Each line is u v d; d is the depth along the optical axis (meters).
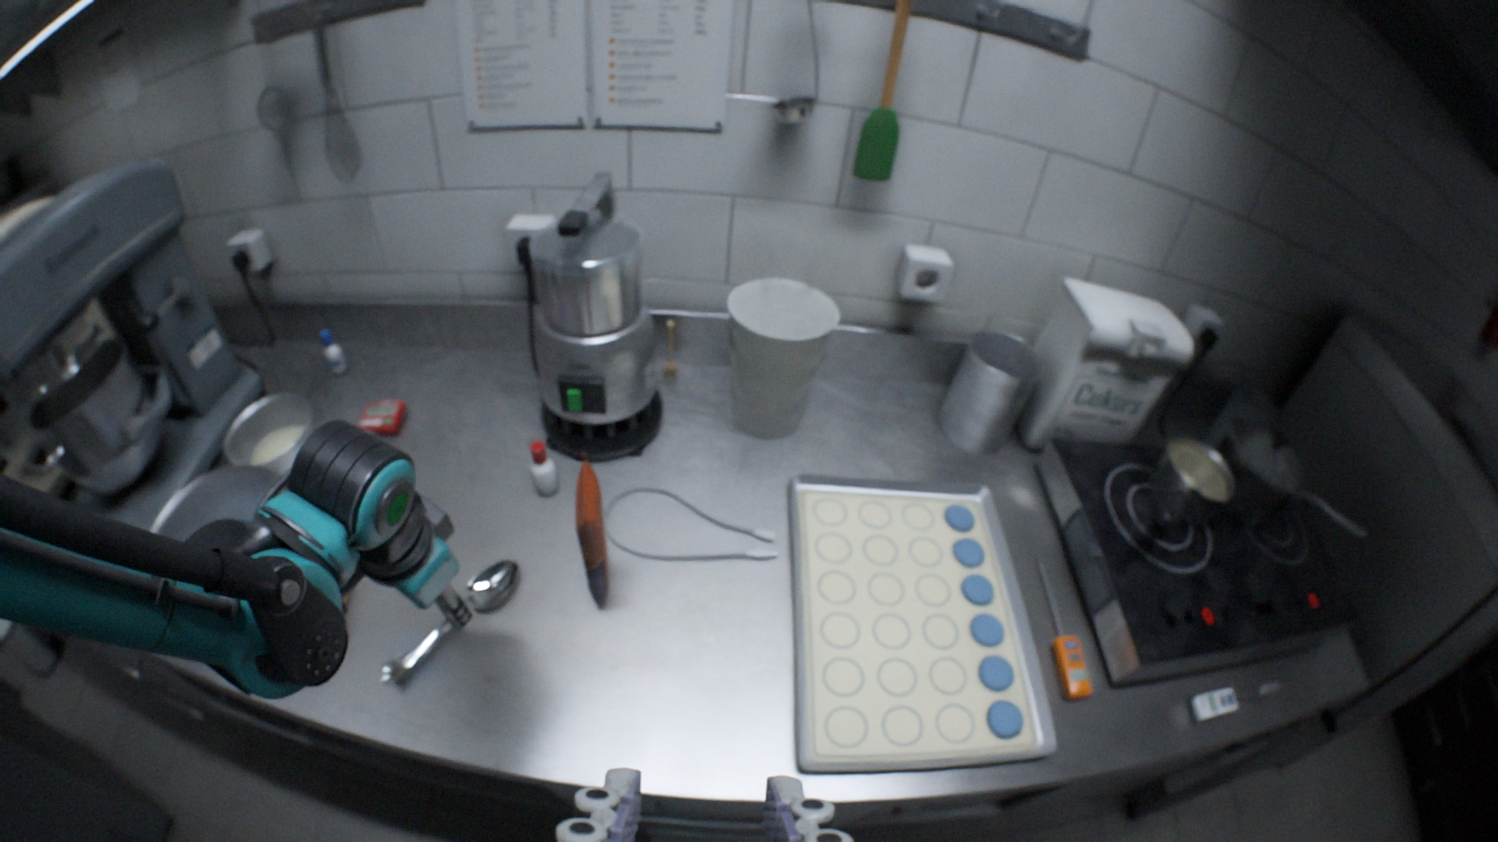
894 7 0.565
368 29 0.575
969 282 0.842
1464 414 0.503
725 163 0.736
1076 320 0.723
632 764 0.505
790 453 0.830
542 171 0.748
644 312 0.721
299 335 0.945
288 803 1.018
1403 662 0.463
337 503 0.275
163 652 0.159
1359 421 0.661
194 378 0.693
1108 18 0.518
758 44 0.616
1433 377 0.587
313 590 0.221
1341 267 0.683
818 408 0.906
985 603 0.651
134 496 0.589
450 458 0.776
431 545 0.390
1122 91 0.587
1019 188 0.720
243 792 0.998
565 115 0.686
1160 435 0.929
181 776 0.960
